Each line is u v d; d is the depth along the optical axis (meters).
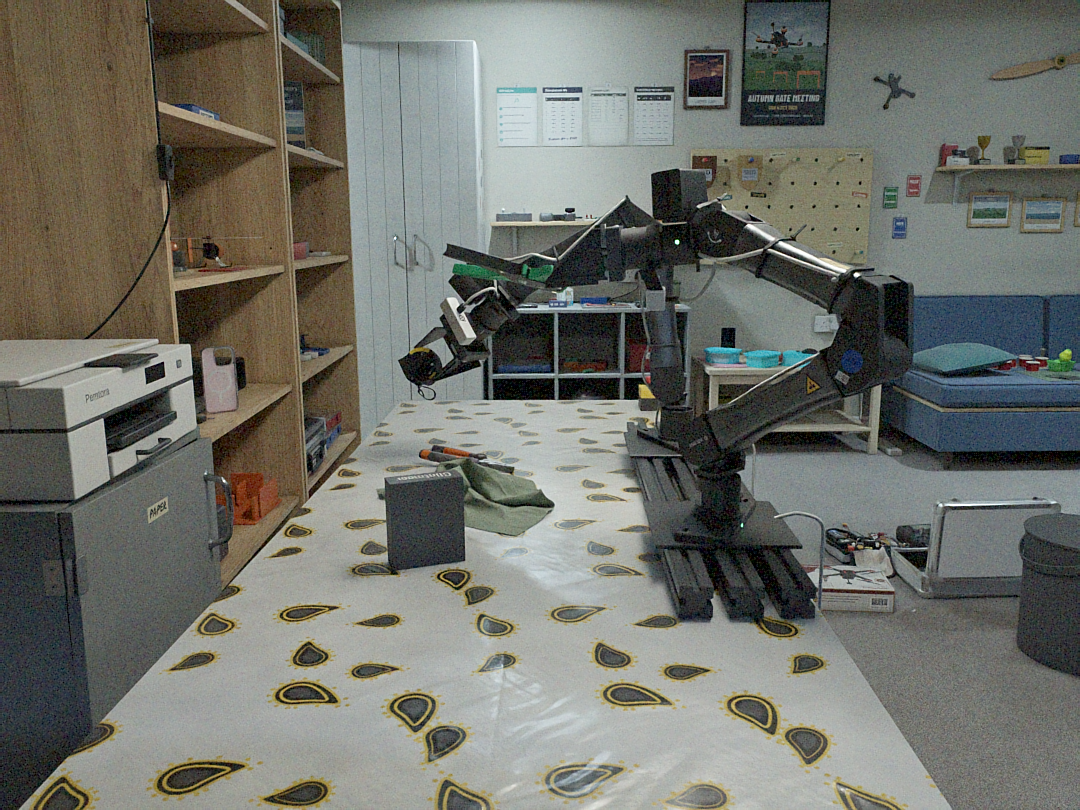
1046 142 4.726
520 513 1.406
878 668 2.357
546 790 0.720
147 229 1.583
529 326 4.893
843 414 4.845
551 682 0.890
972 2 4.587
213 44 2.259
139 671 1.336
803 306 4.888
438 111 4.156
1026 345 4.772
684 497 1.438
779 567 1.078
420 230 4.254
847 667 0.916
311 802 0.707
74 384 1.176
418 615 1.046
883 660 2.400
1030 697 2.207
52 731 1.204
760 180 4.716
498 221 4.586
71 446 1.166
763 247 1.085
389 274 4.294
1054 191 4.776
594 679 0.895
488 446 1.850
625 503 1.463
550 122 4.685
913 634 2.551
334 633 1.001
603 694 0.867
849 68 4.646
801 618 1.031
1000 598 2.791
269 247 2.360
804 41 4.613
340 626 1.019
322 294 3.200
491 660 0.936
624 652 0.952
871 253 4.834
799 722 0.815
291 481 2.486
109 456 1.267
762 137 4.711
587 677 0.900
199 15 2.067
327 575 1.169
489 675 0.905
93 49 1.524
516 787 0.724
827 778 0.733
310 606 1.073
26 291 1.603
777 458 4.485
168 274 1.599
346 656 0.947
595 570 1.179
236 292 2.382
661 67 4.639
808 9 4.582
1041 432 4.171
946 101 4.682
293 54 2.538
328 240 3.162
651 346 1.621
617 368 4.681
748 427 1.138
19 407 1.152
